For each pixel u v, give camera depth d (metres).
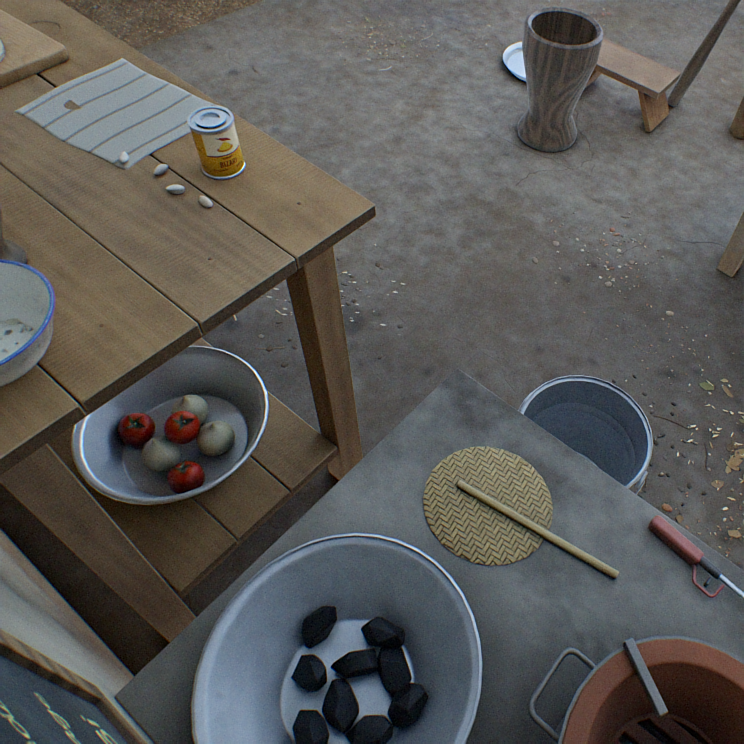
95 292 0.850
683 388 1.909
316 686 0.906
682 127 2.727
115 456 1.366
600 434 1.661
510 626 1.021
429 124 2.546
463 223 2.228
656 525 1.120
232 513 1.343
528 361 1.906
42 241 0.893
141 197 0.964
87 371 0.779
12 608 0.815
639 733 0.837
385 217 2.204
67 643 0.952
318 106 2.537
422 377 1.831
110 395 0.784
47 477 0.838
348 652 0.937
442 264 2.102
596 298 2.086
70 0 2.803
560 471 1.193
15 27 1.150
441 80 2.740
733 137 2.724
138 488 1.348
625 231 2.295
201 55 2.657
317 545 0.963
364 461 1.162
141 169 0.999
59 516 0.890
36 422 0.733
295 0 3.004
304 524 1.082
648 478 1.718
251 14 2.889
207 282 0.882
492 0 3.214
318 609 0.965
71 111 1.063
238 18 2.857
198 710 0.823
